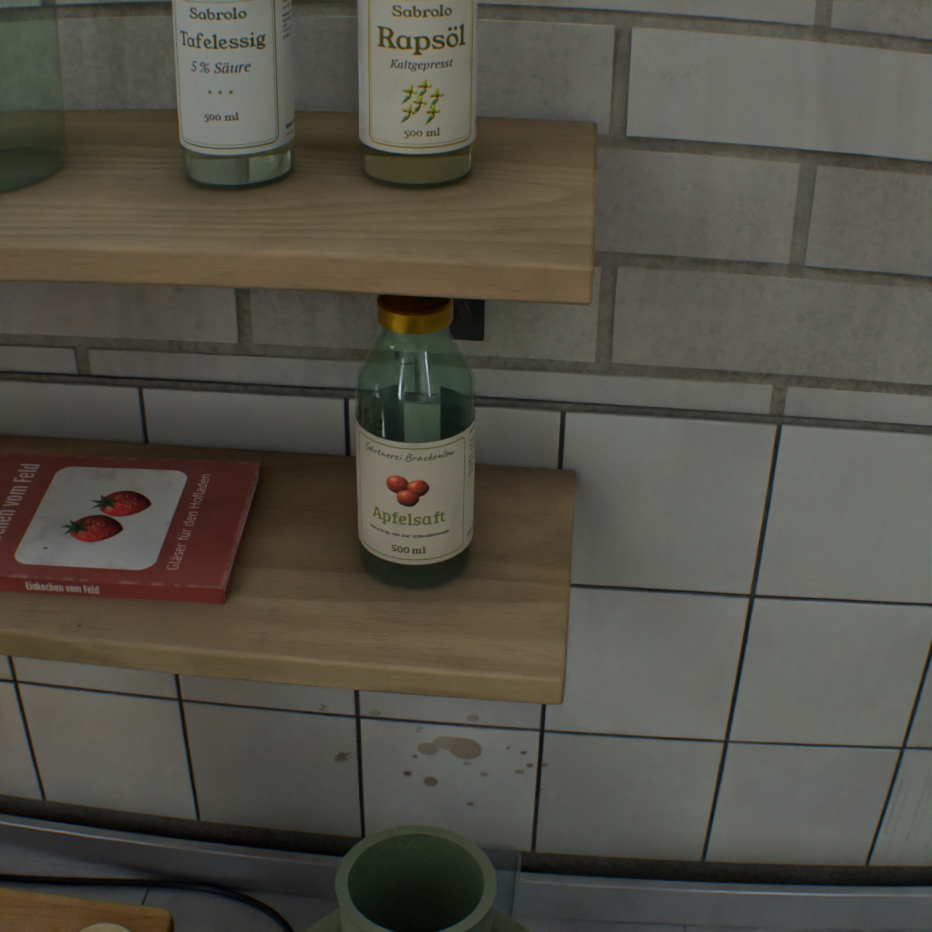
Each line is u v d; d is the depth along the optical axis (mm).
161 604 865
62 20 874
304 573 895
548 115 878
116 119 871
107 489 953
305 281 692
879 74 836
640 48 847
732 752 1135
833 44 832
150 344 1002
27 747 1223
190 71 723
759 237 908
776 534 1018
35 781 1246
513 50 857
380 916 898
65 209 737
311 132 842
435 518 853
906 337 933
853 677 1081
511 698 821
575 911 1211
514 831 1210
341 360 991
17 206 743
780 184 887
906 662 1069
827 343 942
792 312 933
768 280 923
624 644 1085
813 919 1192
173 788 1228
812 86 846
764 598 1050
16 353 1013
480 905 814
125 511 931
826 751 1126
